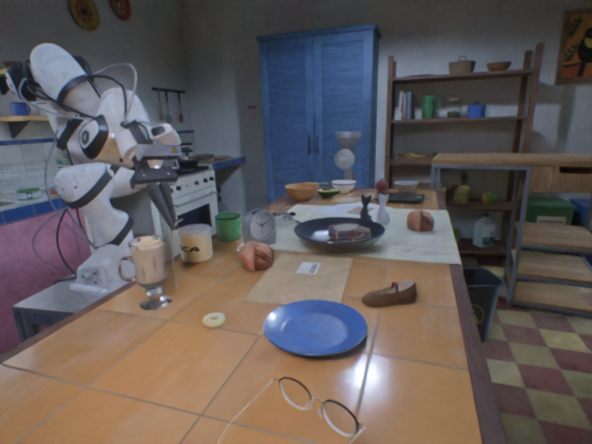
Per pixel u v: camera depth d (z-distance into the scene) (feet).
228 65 12.678
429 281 2.883
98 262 3.672
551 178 7.226
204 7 12.407
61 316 3.385
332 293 2.706
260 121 12.847
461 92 10.673
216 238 4.143
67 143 3.511
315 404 1.672
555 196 10.616
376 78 10.929
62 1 8.567
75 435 1.546
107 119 2.709
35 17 7.999
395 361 1.949
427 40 10.598
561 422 5.100
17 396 1.784
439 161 8.022
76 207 3.412
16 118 7.219
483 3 9.953
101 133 2.682
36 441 1.523
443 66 10.644
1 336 5.759
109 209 3.526
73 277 4.022
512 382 5.890
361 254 3.498
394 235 4.031
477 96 10.573
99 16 9.453
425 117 10.332
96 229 3.575
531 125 9.288
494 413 1.588
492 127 10.659
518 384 5.842
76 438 1.531
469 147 10.986
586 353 6.538
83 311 2.591
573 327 7.341
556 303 7.857
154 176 2.603
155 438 1.518
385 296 2.513
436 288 2.761
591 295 8.593
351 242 3.301
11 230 5.811
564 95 9.924
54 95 3.029
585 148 10.088
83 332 2.324
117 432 1.554
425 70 10.817
